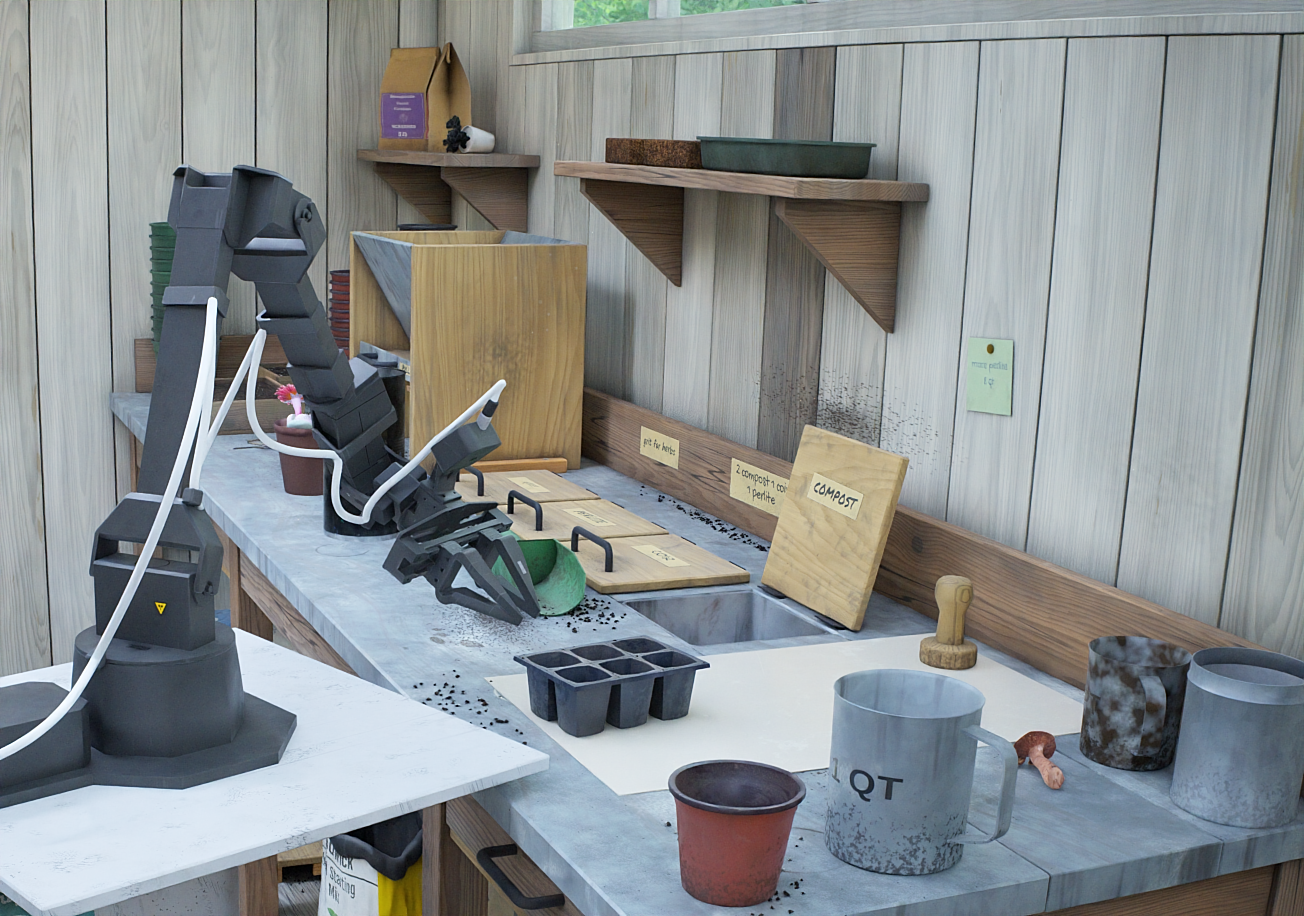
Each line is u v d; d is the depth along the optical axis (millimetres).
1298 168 1287
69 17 2953
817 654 1641
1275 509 1352
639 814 1257
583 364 2460
